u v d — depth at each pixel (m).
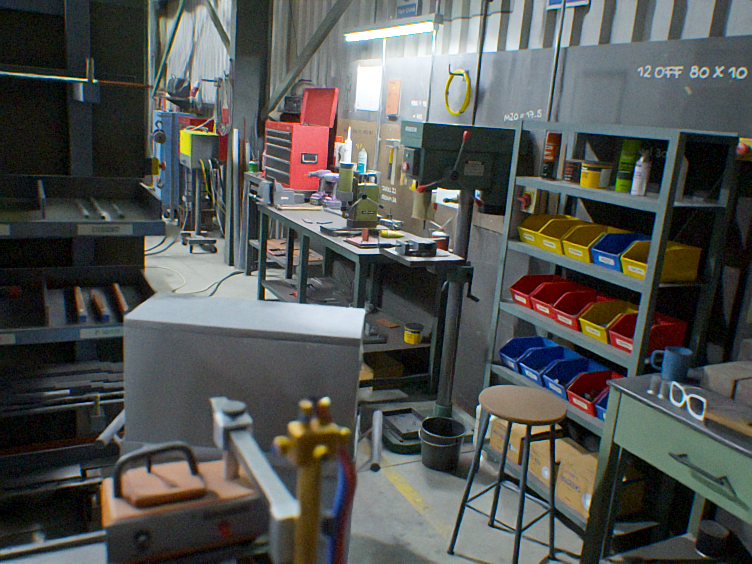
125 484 1.284
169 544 1.231
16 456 2.677
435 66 4.109
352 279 5.281
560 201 3.139
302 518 0.955
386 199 4.692
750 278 2.369
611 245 2.663
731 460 1.798
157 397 1.775
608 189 2.703
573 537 2.840
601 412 2.618
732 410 2.006
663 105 2.663
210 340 1.734
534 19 3.667
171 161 9.033
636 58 2.771
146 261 6.906
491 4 3.986
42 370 2.706
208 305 1.888
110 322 2.386
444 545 2.717
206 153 7.167
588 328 2.665
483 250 3.751
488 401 2.501
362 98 5.002
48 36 2.572
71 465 2.679
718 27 2.691
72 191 2.659
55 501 2.796
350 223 4.206
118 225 2.295
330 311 1.925
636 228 2.805
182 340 1.736
